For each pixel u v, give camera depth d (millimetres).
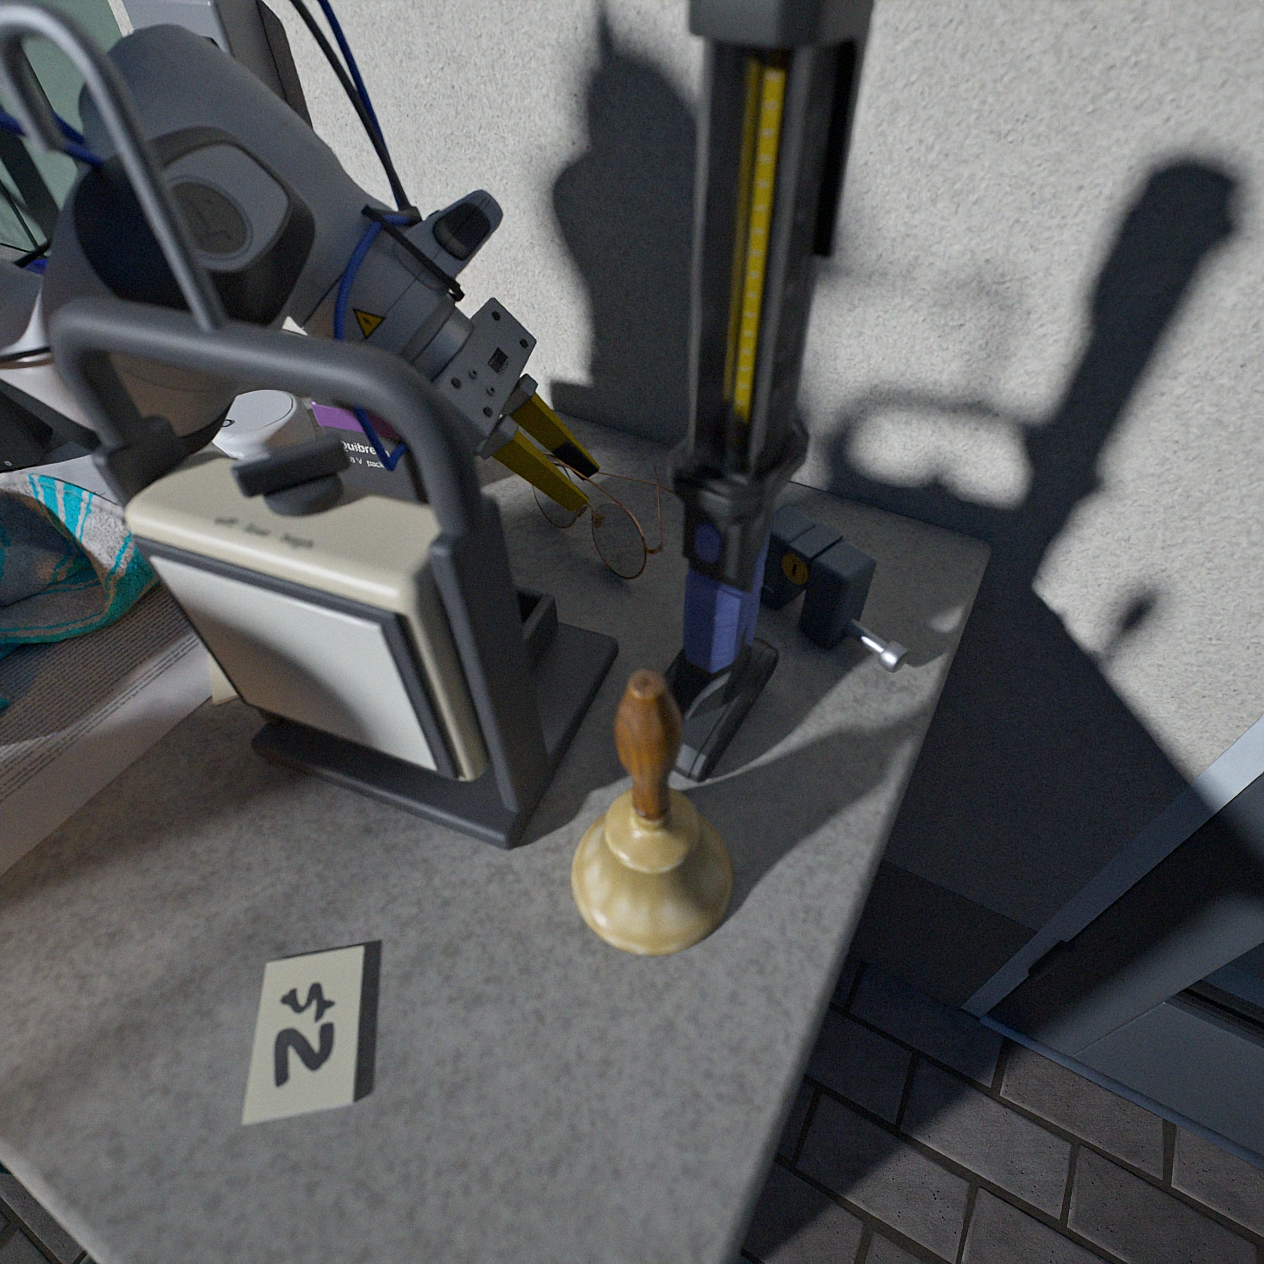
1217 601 494
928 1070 1013
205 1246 285
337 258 398
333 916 369
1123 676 568
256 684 353
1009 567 555
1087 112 368
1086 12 345
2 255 960
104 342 253
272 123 376
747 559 339
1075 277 415
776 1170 943
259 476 278
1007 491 517
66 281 327
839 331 502
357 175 619
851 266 471
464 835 397
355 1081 320
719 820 399
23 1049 332
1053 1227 900
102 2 643
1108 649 559
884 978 1094
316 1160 302
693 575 356
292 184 379
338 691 324
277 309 360
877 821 397
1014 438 491
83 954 360
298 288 399
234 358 235
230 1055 329
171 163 323
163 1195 296
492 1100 315
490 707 316
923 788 777
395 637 275
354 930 364
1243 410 417
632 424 648
